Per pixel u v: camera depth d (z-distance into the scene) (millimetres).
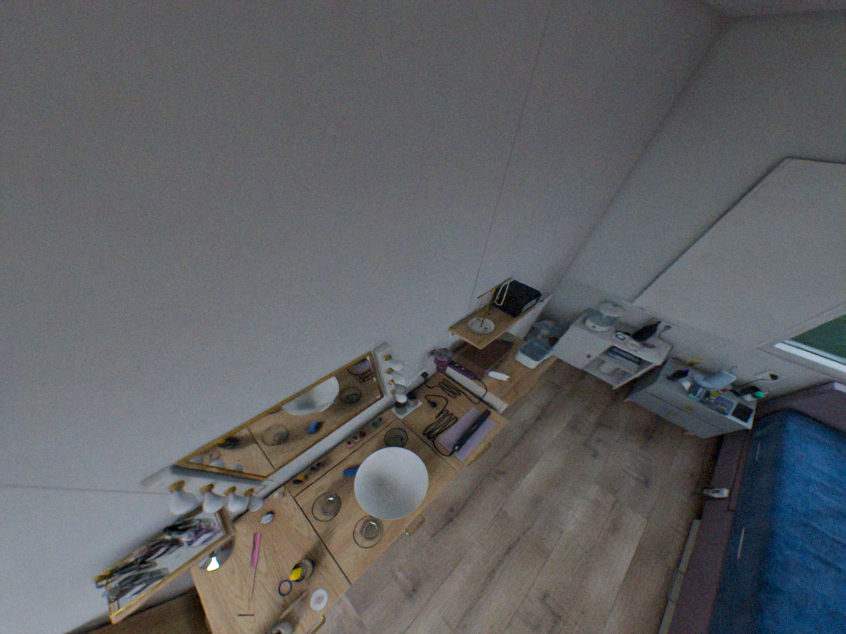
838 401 1526
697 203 1501
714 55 1179
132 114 278
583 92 775
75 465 491
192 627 1183
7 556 521
